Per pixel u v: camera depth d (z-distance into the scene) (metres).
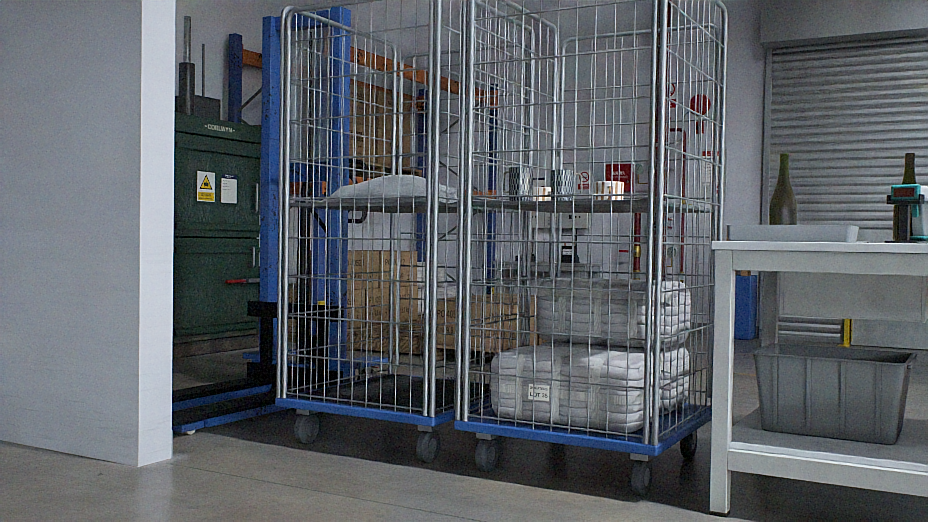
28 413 3.451
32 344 3.435
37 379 3.423
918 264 2.425
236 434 3.707
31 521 2.540
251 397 4.074
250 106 7.483
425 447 3.236
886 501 2.880
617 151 8.616
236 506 2.714
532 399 3.020
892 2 7.144
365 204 3.319
